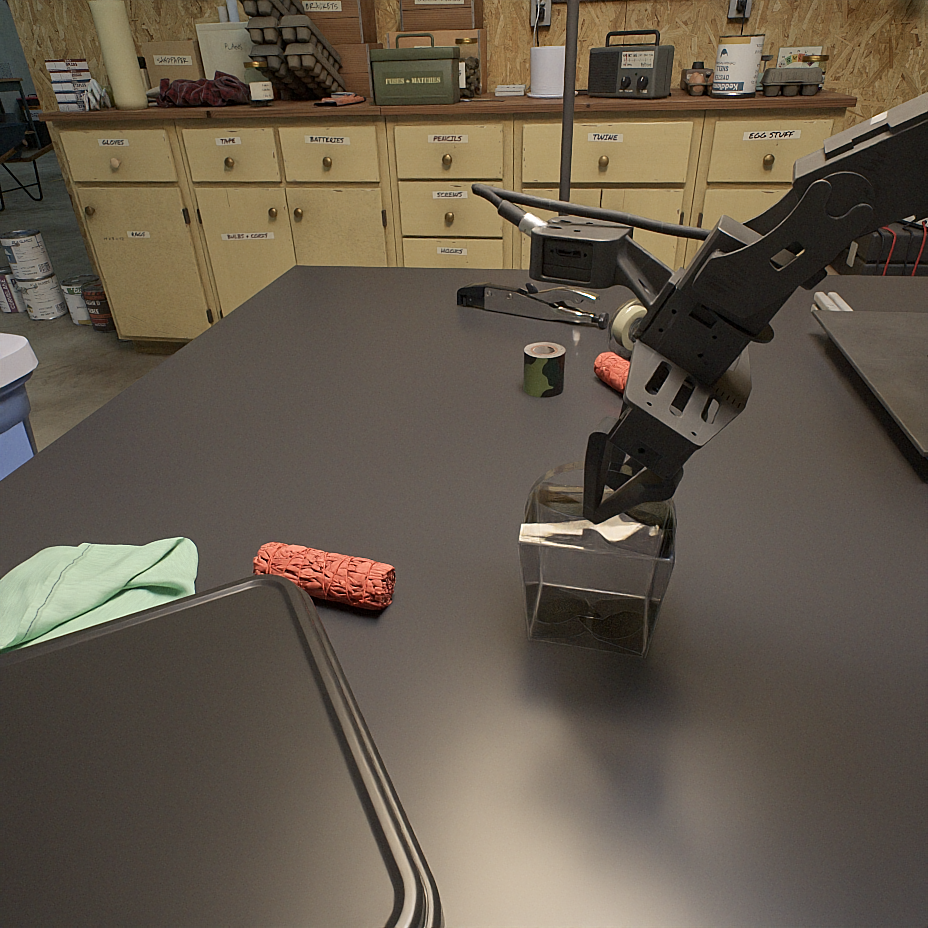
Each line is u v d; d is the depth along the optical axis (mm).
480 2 2354
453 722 417
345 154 2187
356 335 990
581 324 1000
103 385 2573
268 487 650
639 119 1994
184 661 328
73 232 4886
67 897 237
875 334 837
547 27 2410
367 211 2269
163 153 2300
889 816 359
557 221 375
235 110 2160
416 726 415
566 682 441
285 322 1047
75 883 241
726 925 317
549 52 2090
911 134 263
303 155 2214
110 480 669
